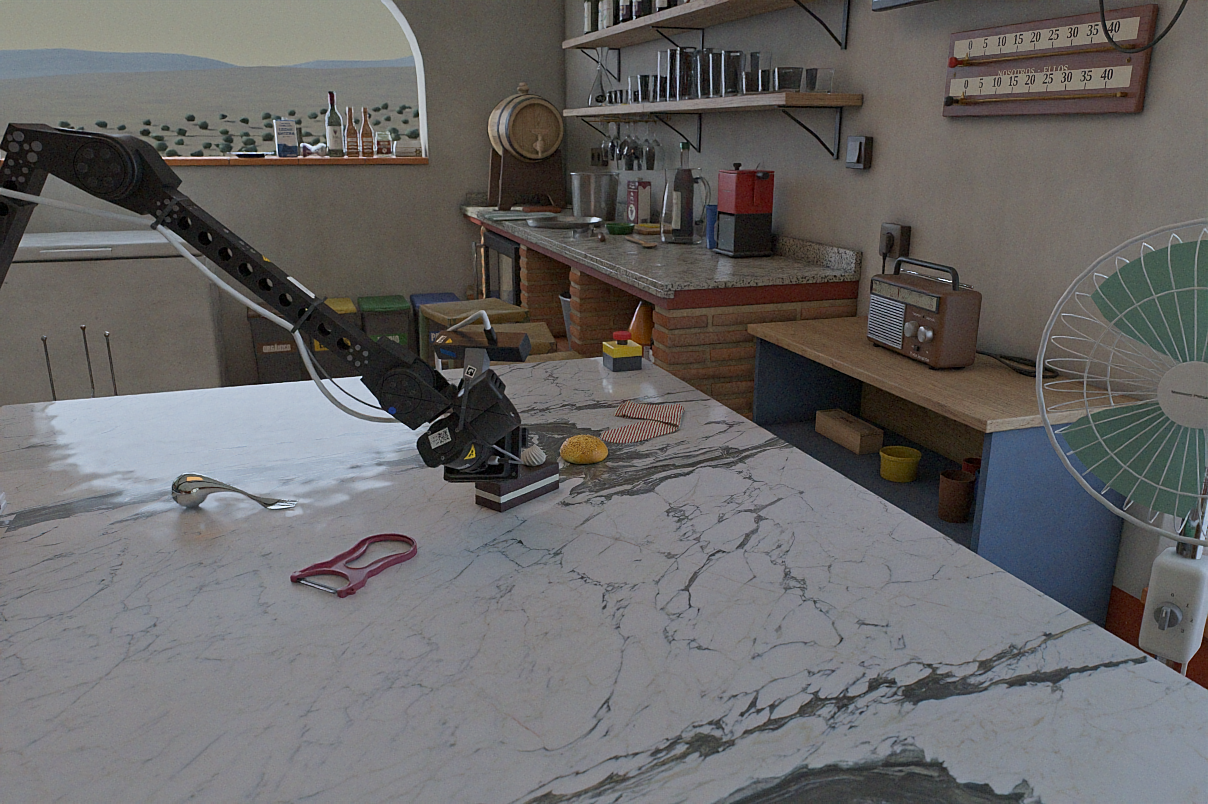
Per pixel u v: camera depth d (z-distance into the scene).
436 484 1.373
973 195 1.967
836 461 2.063
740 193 2.609
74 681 0.878
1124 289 1.157
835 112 2.421
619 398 1.821
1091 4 1.643
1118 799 0.727
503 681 0.881
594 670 0.899
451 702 0.848
